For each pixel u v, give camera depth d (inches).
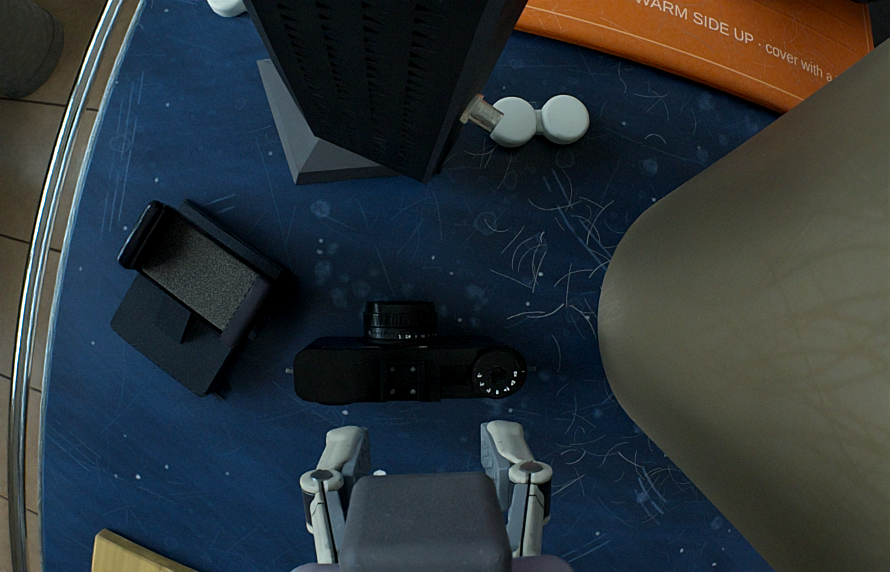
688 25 12.88
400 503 3.30
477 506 3.24
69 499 12.23
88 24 40.37
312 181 12.68
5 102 39.68
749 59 13.04
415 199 12.96
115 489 12.36
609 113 13.34
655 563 13.52
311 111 9.61
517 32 13.14
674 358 8.82
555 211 13.23
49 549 12.14
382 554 2.80
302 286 12.76
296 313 12.75
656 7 12.81
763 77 13.08
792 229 5.86
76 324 12.28
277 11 5.59
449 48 5.10
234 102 12.60
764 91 13.09
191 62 12.49
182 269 9.83
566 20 12.60
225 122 12.58
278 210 12.71
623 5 12.73
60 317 12.23
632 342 10.85
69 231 13.68
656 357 9.62
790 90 13.16
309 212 12.77
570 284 13.26
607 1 12.69
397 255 12.93
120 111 12.34
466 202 13.05
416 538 2.91
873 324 4.16
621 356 11.59
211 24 12.52
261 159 12.66
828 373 4.80
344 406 12.85
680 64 12.91
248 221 12.65
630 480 13.43
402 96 7.04
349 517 3.19
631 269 11.47
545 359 13.22
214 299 9.88
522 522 5.14
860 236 4.53
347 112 8.80
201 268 9.86
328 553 4.73
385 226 12.91
